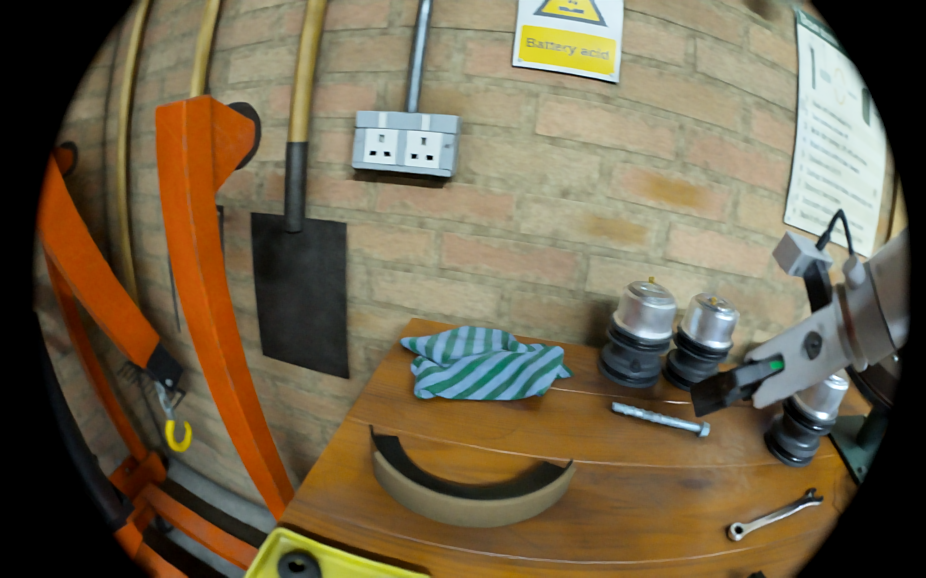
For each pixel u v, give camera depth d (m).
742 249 0.547
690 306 0.481
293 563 0.207
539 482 0.306
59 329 0.586
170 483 0.958
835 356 0.180
